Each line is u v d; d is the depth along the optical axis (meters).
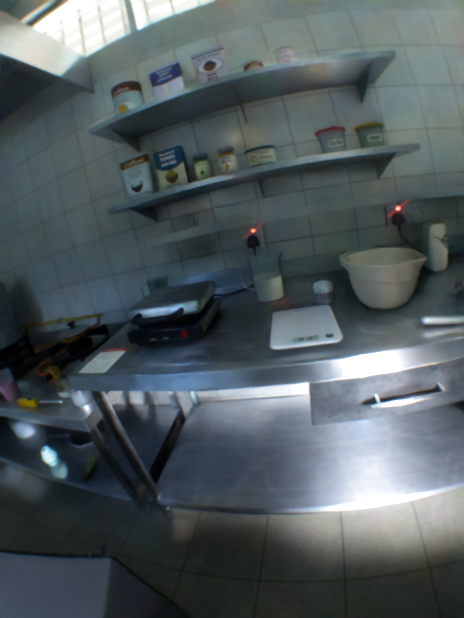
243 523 0.931
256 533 0.874
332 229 1.108
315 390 0.584
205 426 1.315
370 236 1.080
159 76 0.889
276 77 0.778
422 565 0.535
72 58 0.907
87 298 1.495
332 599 0.544
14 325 1.456
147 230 1.284
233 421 1.309
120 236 1.323
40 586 0.321
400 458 0.830
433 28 0.670
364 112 0.909
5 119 1.221
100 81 1.066
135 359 0.758
